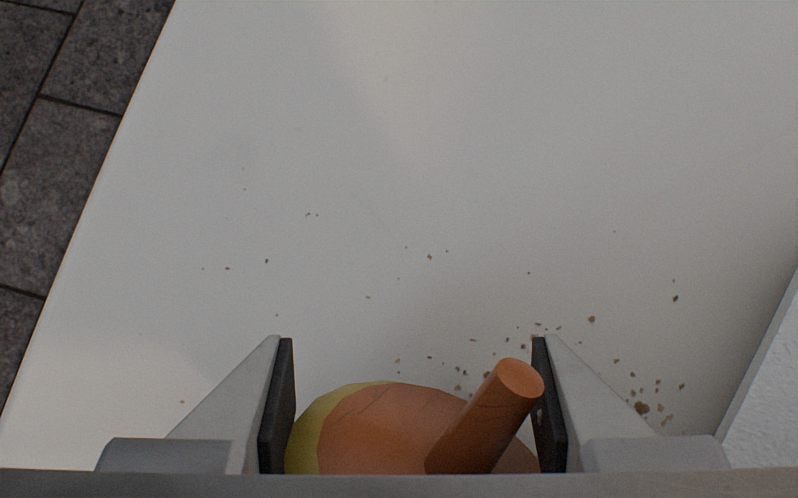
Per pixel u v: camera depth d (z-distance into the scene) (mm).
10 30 1079
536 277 208
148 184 215
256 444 151
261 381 161
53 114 1041
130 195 214
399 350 202
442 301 206
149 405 198
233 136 219
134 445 133
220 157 218
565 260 209
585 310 205
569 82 224
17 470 116
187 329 204
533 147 219
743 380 192
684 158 218
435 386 200
